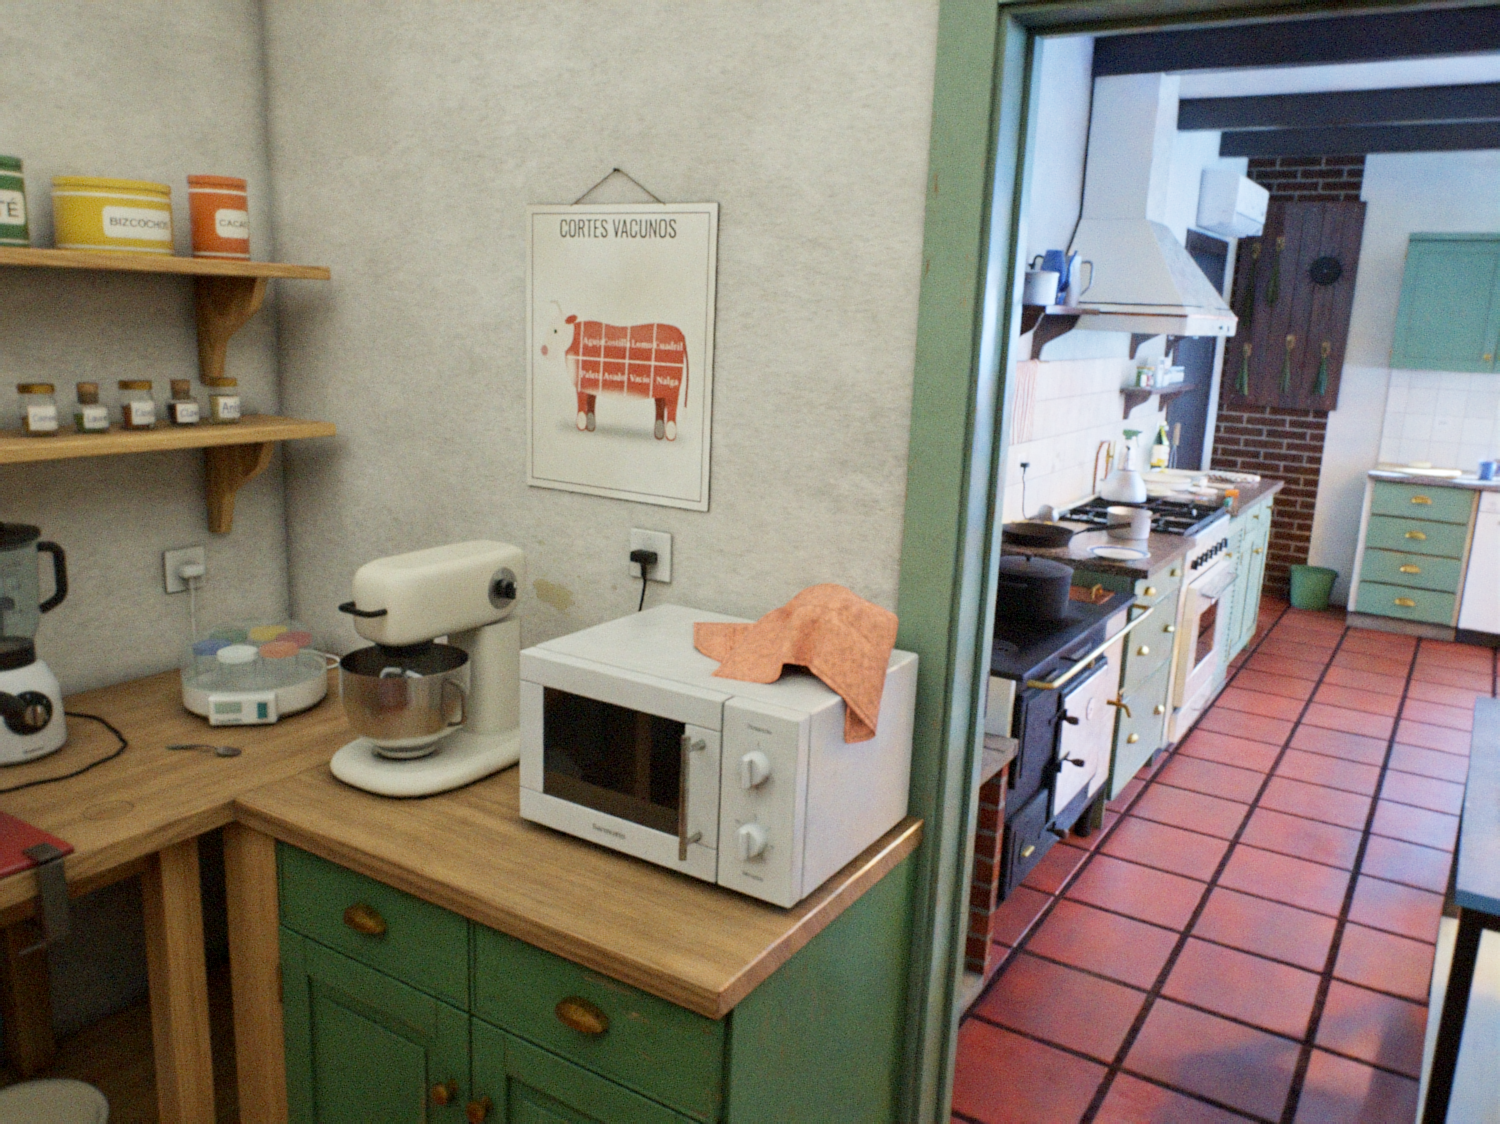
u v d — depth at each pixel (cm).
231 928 189.3
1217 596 479.7
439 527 229.4
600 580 209.8
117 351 218.2
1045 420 458.4
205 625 242.0
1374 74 488.8
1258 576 601.6
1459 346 645.8
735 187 182.4
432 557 187.6
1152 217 453.4
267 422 229.3
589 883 157.0
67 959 227.4
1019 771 294.2
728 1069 140.4
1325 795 430.1
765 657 162.1
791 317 180.9
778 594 190.3
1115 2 149.0
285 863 178.5
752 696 151.4
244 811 177.9
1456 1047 192.6
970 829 189.0
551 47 196.6
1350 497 715.4
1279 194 709.3
